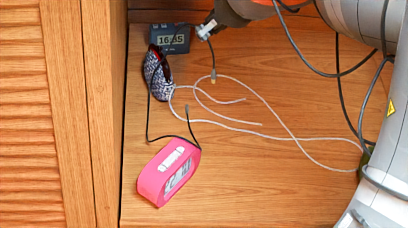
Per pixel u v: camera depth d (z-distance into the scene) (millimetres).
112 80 911
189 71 1430
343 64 1479
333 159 1291
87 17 803
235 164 1268
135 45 1478
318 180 1255
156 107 1354
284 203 1216
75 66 865
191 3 1496
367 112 1383
